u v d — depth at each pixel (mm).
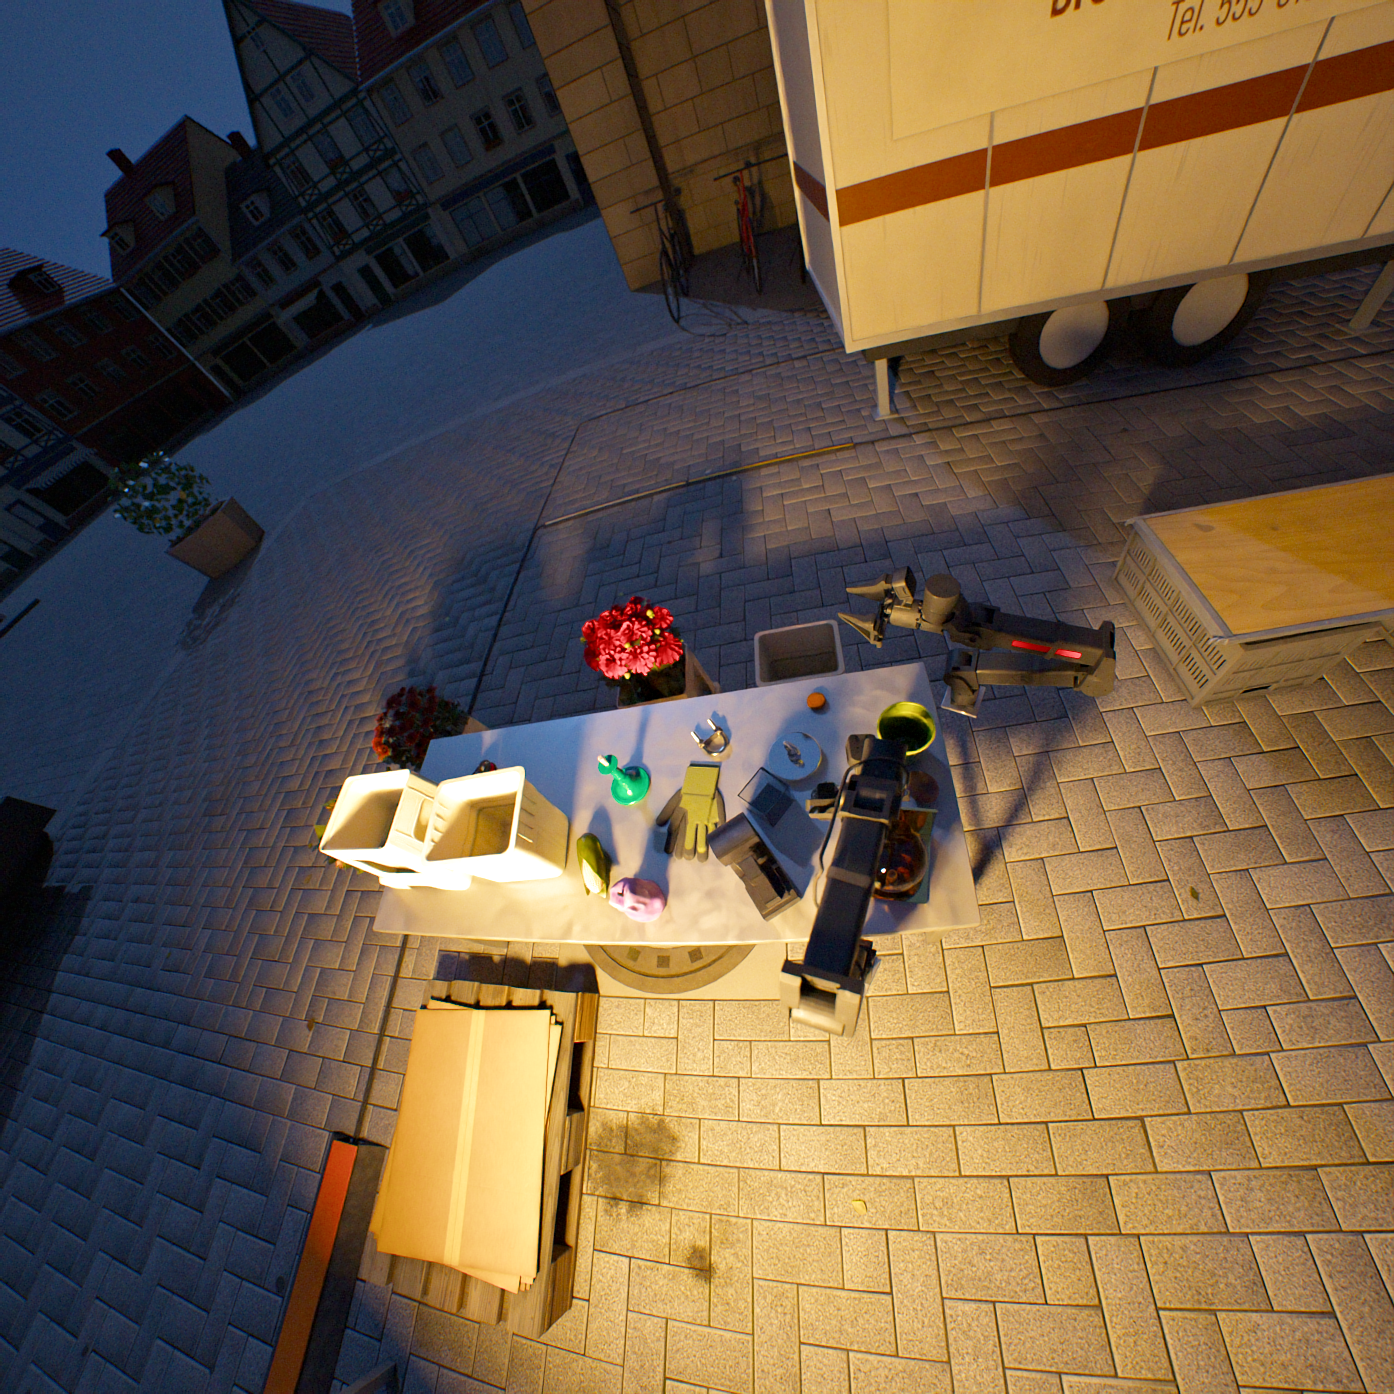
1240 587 1172
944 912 848
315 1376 997
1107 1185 868
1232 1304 713
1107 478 1962
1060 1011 1074
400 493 4442
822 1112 1109
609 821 1156
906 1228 932
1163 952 1066
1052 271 1920
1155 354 2206
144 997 1937
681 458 3023
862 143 1603
